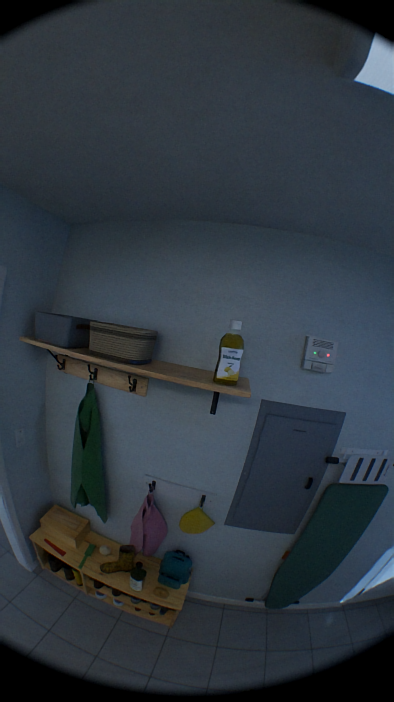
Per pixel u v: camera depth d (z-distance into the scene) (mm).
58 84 237
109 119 373
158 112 355
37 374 1086
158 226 982
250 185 607
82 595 820
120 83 264
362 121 241
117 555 979
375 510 676
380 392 774
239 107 315
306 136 347
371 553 730
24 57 137
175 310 971
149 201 813
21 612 490
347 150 339
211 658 471
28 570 846
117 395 1045
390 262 747
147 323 1001
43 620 508
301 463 846
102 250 1051
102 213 953
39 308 1036
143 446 1023
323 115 271
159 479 997
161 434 1000
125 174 628
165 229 975
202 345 949
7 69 148
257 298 894
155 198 784
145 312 1003
